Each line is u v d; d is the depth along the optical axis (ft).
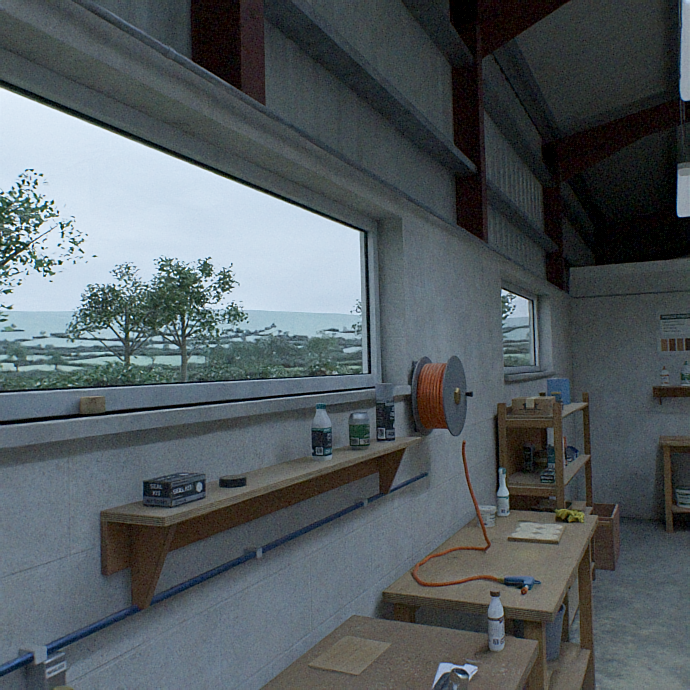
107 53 4.519
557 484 13.099
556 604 7.478
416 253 9.911
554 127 23.043
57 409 4.505
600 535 18.149
